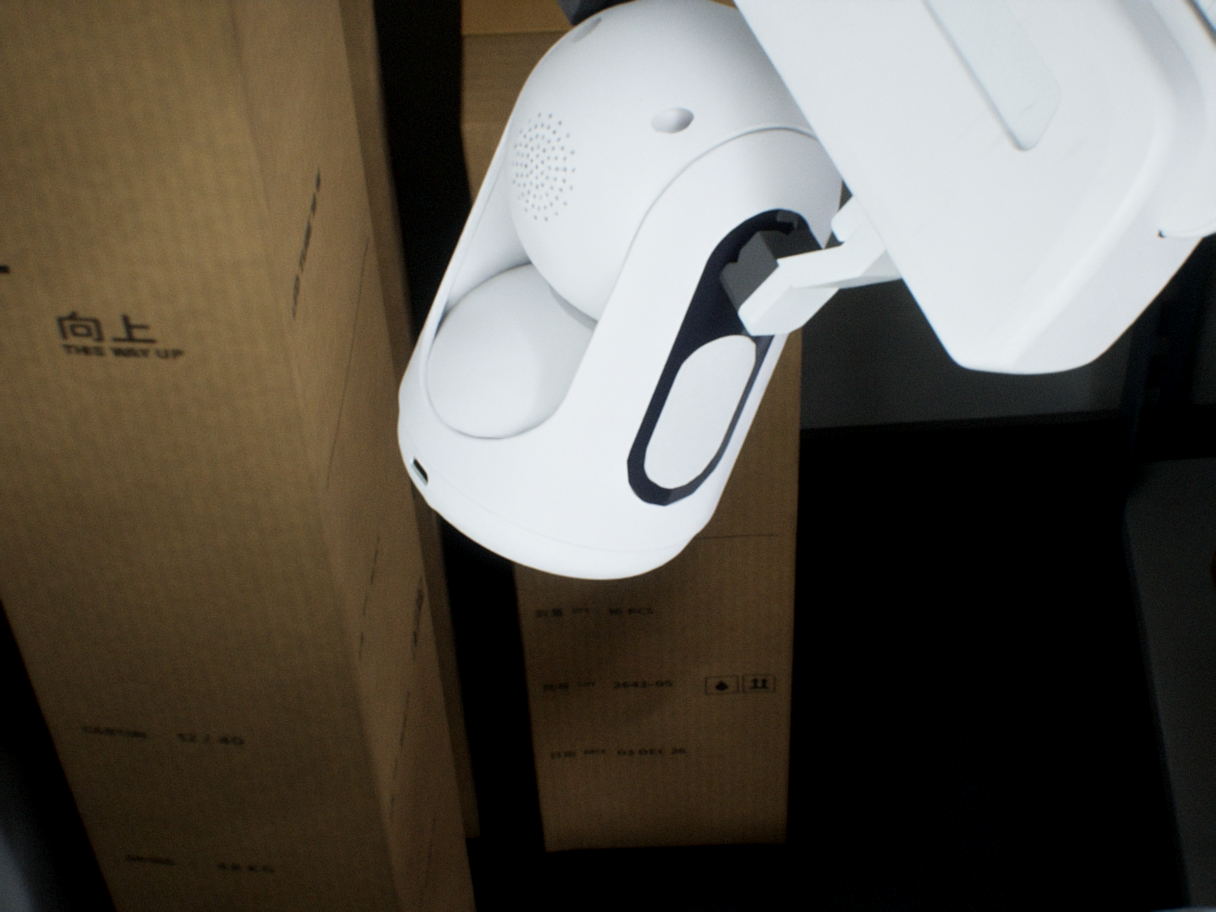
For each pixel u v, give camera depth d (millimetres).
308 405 1176
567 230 672
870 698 1910
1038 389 1860
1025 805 1864
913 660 1924
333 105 1197
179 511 1230
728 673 1689
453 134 1644
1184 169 586
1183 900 1711
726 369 689
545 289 711
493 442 697
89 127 1040
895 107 621
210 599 1283
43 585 1288
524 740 1902
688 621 1643
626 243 667
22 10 994
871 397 1858
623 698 1708
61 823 1665
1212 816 1720
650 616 1638
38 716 1620
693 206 661
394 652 1436
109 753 1403
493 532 708
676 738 1746
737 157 662
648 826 1833
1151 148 580
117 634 1313
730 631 1653
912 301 1783
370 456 1333
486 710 1915
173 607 1290
